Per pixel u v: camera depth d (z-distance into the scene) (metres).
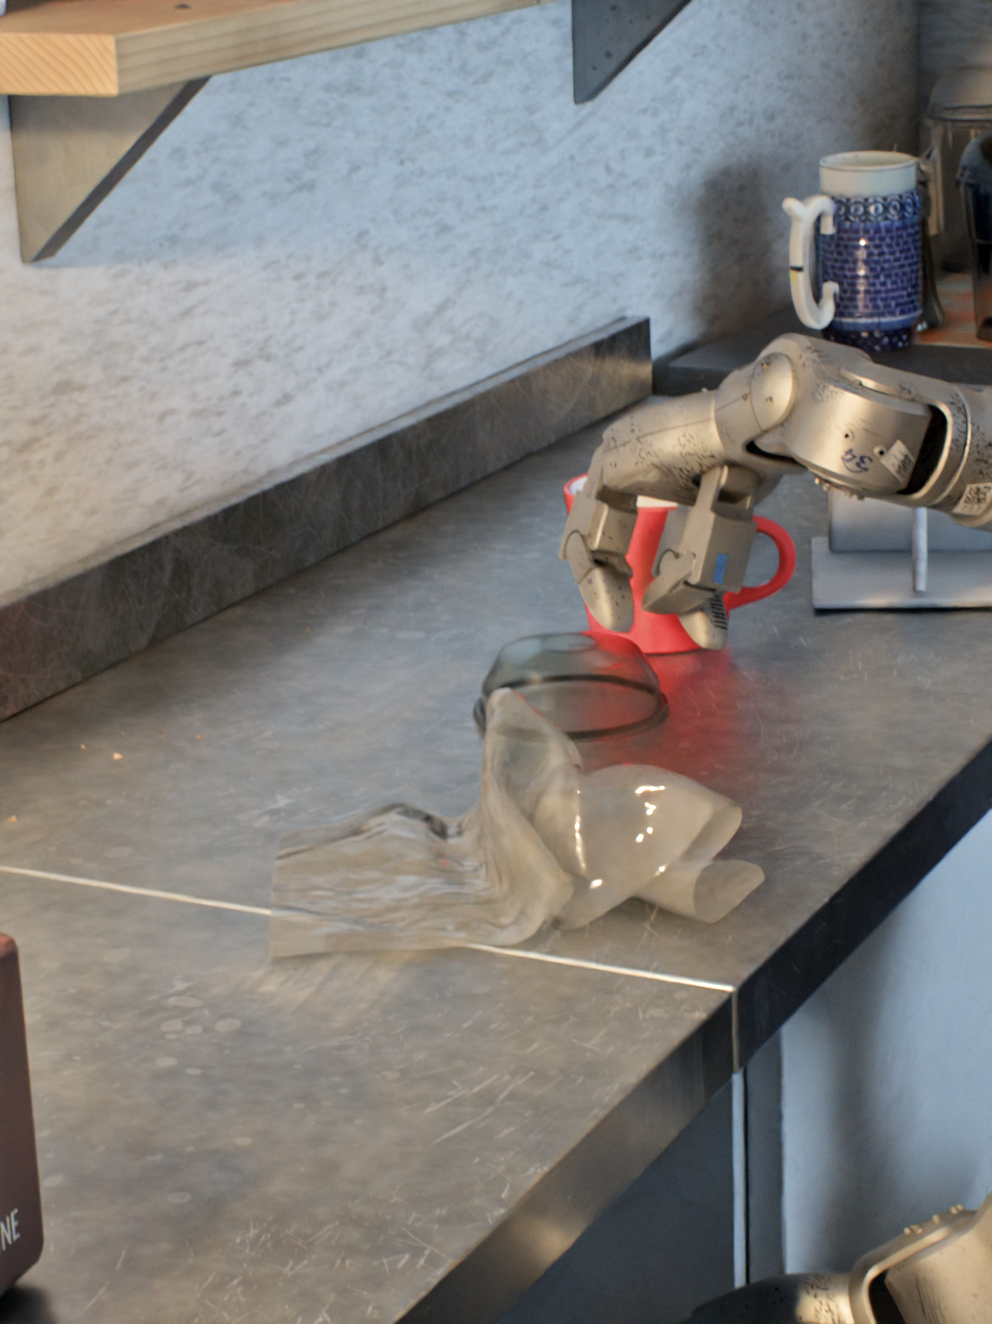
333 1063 1.139
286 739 1.508
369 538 1.879
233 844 1.368
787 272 2.527
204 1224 1.019
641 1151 1.124
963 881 1.497
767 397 1.395
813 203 2.216
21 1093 0.963
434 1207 1.025
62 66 1.383
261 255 1.769
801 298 2.230
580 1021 1.168
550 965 1.221
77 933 1.272
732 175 2.397
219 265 1.729
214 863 1.346
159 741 1.512
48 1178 1.056
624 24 2.089
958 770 1.432
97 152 1.516
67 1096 1.119
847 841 1.344
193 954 1.246
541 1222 1.049
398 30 1.602
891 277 2.247
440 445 1.953
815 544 1.803
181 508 1.720
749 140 2.421
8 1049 0.953
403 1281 0.977
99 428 1.637
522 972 1.216
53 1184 1.051
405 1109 1.099
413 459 1.922
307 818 1.397
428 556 1.833
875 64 2.664
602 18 2.095
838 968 1.340
